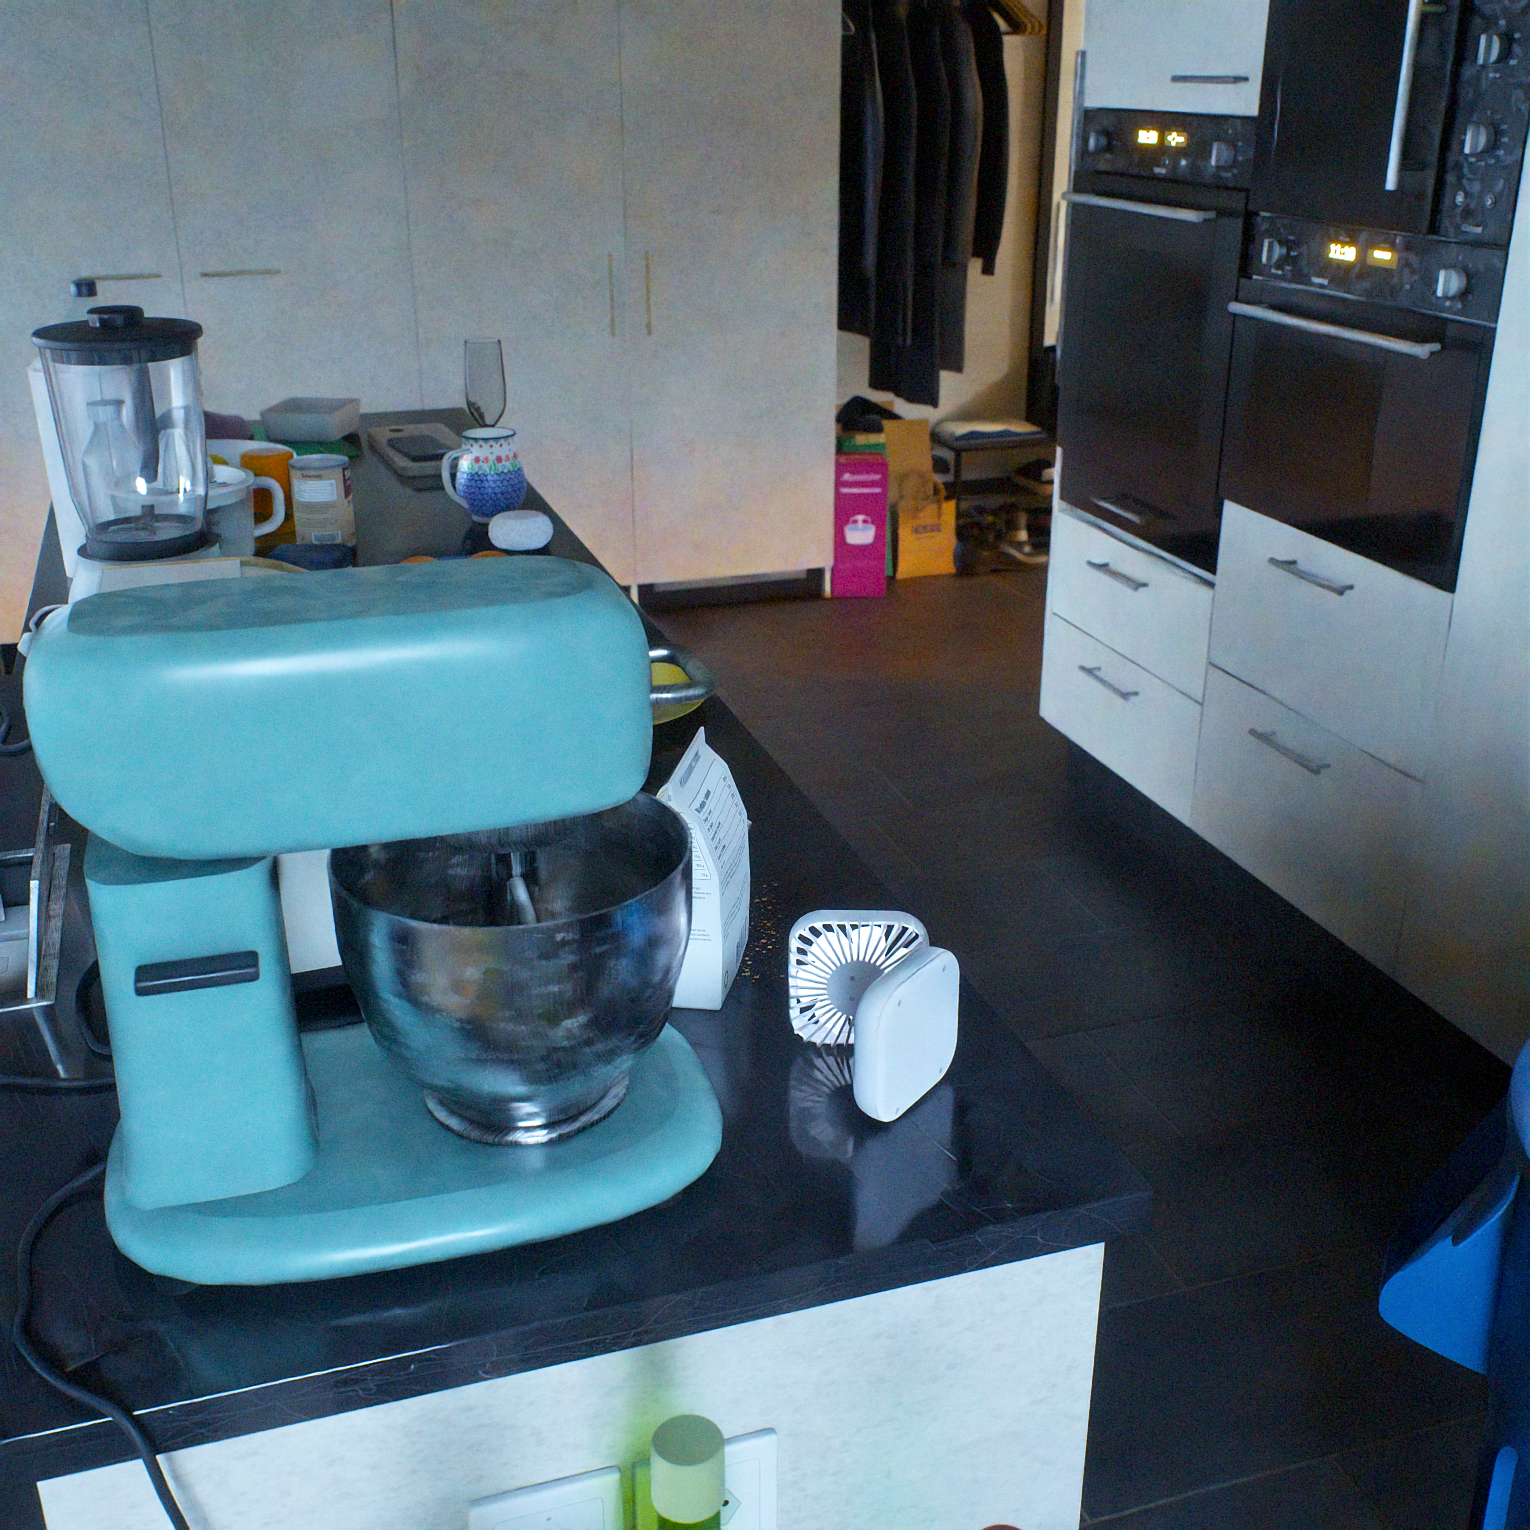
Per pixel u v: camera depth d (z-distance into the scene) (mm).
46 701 804
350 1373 848
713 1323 909
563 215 4444
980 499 5783
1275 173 2710
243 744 824
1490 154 2282
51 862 1350
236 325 4293
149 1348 857
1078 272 3337
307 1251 882
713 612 4968
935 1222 948
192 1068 885
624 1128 969
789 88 4507
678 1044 1057
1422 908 2605
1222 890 3258
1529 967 2399
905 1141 1019
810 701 4286
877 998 1001
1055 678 3671
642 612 1982
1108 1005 2917
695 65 4412
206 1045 883
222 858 855
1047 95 5324
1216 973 3018
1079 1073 2723
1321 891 2846
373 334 4403
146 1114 890
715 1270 911
